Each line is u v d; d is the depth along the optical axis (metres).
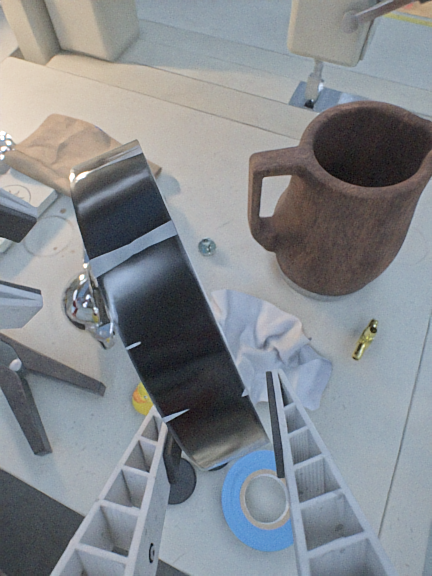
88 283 0.389
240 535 0.332
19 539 1.005
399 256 0.478
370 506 0.358
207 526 0.353
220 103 0.612
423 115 0.596
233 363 0.088
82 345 0.435
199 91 0.626
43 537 1.006
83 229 0.091
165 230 0.088
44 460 0.382
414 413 0.394
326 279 0.388
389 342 0.429
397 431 0.387
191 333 0.086
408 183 0.300
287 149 0.328
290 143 0.569
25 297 0.088
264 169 0.321
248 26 0.706
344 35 0.470
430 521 0.351
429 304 0.448
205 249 0.480
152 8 0.740
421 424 0.389
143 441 0.101
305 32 0.486
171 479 0.100
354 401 0.401
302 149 0.326
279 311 0.434
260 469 0.356
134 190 0.093
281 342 0.411
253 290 0.462
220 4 0.741
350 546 0.070
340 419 0.393
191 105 0.612
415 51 0.663
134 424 0.395
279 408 0.106
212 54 0.670
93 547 0.075
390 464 0.373
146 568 0.077
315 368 0.415
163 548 0.346
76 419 0.399
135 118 0.601
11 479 1.070
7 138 0.545
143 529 0.078
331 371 0.404
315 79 0.564
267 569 0.338
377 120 0.350
